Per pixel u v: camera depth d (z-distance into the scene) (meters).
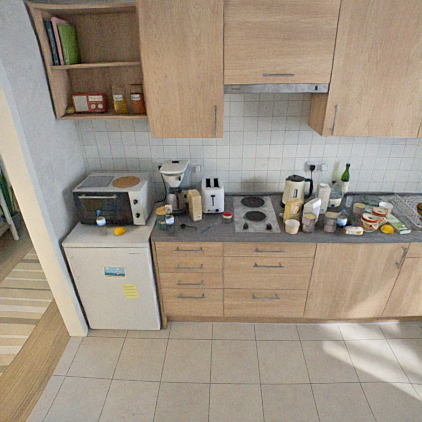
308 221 1.741
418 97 1.609
